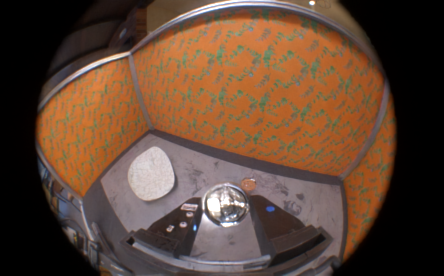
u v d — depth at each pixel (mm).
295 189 343
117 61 367
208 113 485
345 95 150
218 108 446
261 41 220
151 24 800
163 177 413
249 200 95
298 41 161
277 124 368
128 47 811
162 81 482
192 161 528
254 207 83
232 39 252
